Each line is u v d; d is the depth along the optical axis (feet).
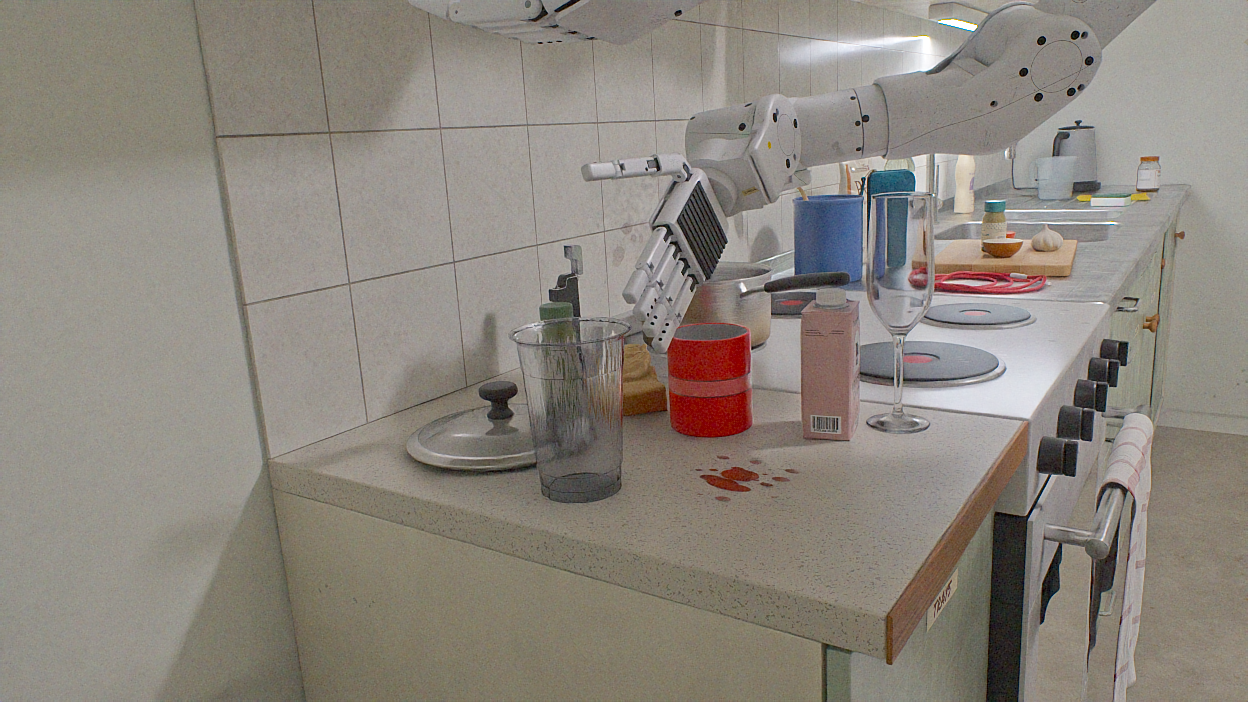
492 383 2.808
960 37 8.886
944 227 7.665
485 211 3.492
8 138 2.145
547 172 3.784
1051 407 3.047
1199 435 10.663
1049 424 3.042
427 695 2.599
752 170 2.742
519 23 1.540
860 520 2.119
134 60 2.372
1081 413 3.170
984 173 10.190
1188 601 7.129
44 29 2.189
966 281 5.106
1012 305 4.387
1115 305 4.608
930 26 8.040
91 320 2.337
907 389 3.124
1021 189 10.995
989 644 3.036
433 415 3.150
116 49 2.332
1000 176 10.877
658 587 2.010
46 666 2.318
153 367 2.483
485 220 3.497
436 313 3.322
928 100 3.019
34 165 2.196
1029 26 2.873
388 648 2.657
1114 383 3.783
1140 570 3.776
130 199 2.393
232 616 2.752
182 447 2.573
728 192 2.783
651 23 1.622
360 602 2.685
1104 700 5.998
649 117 4.393
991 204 5.610
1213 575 7.497
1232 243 10.230
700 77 4.766
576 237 3.988
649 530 2.132
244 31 2.598
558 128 3.819
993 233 5.631
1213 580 7.419
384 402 3.151
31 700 2.295
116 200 2.364
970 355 3.418
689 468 2.511
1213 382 10.644
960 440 2.603
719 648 1.950
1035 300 4.495
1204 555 7.836
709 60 4.829
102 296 2.355
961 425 2.728
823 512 2.175
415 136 3.166
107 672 2.449
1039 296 4.572
